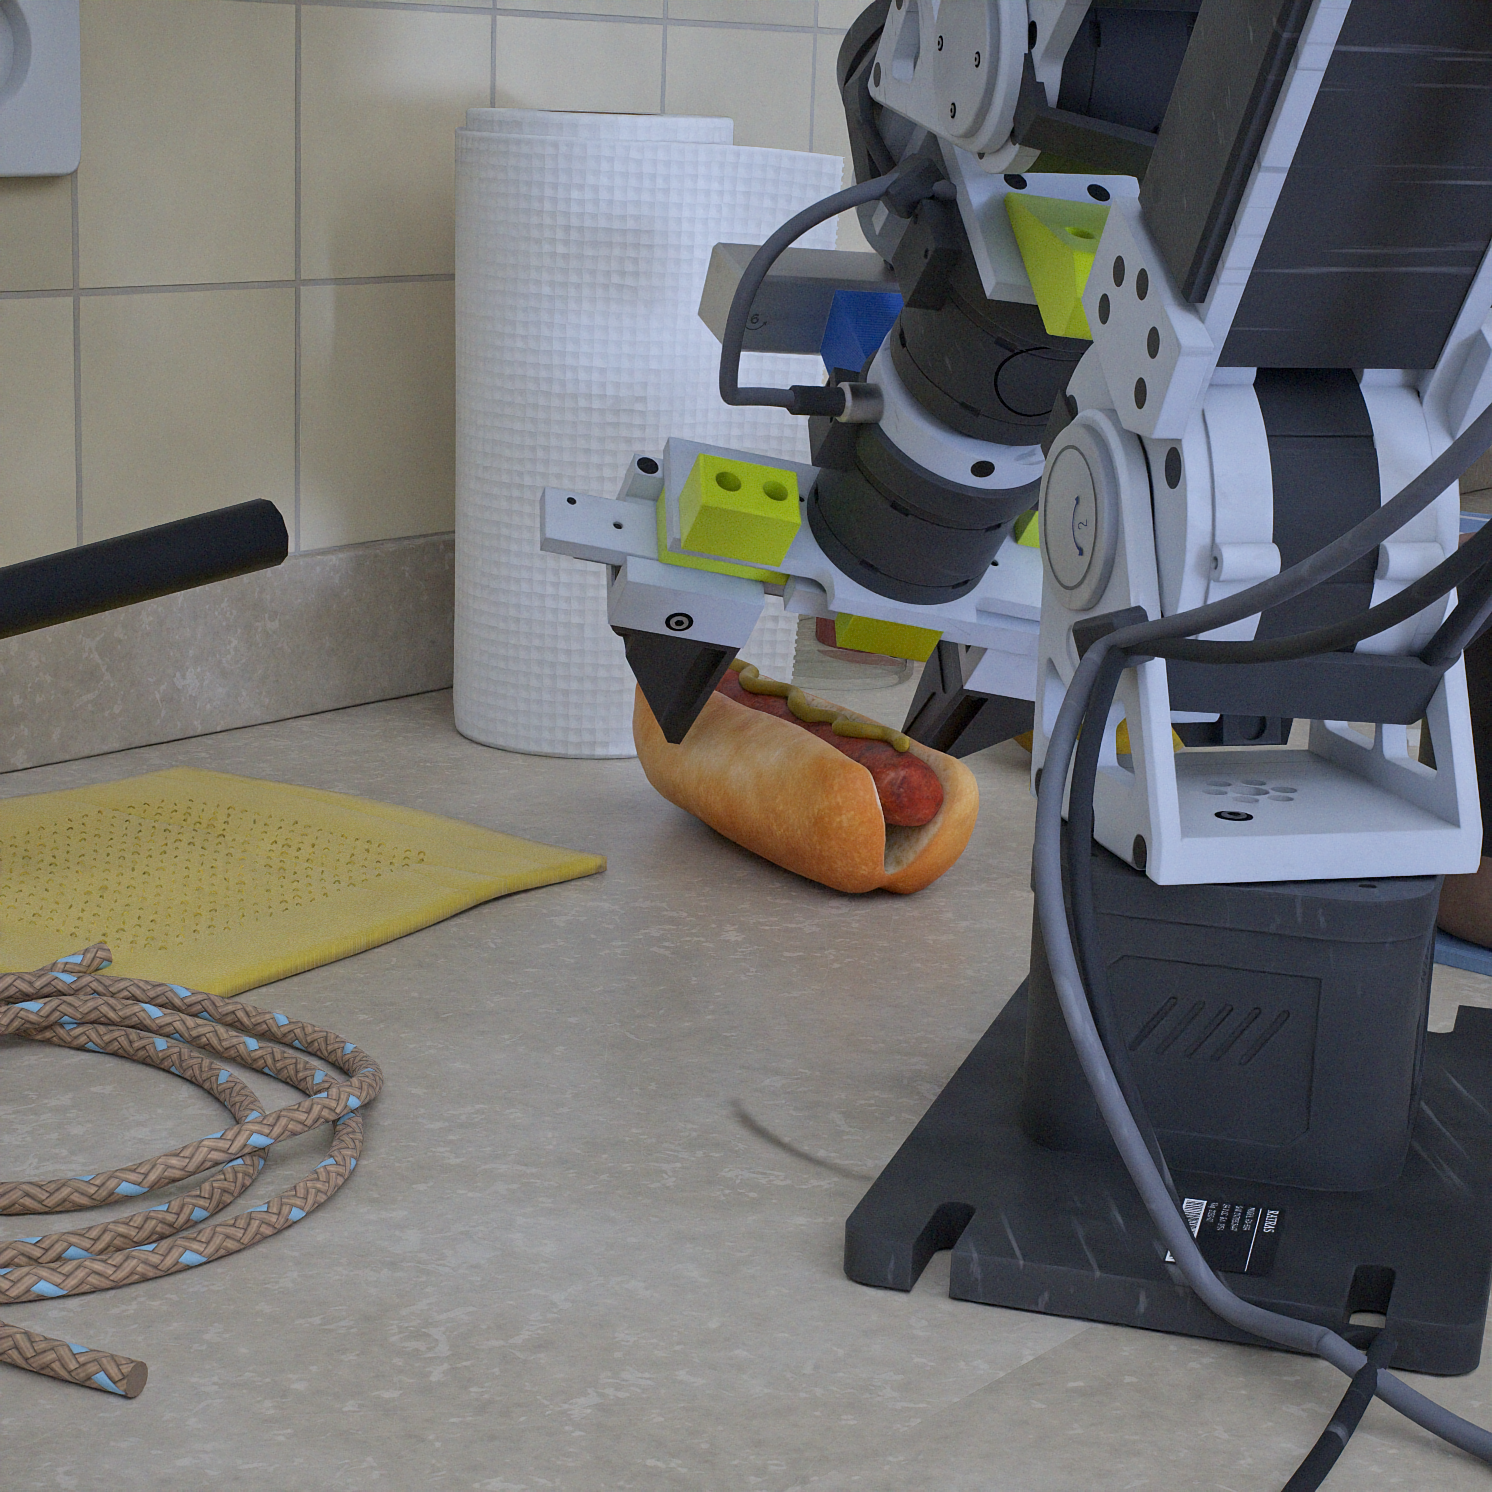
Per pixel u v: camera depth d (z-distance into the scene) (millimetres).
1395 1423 542
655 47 1189
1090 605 640
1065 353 765
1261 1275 579
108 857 876
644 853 917
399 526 1122
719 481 822
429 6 1088
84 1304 572
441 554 1131
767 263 763
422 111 1095
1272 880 619
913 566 828
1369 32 551
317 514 1088
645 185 994
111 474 1010
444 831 912
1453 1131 664
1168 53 693
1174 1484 515
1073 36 678
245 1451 514
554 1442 522
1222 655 559
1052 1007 638
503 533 1030
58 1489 498
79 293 986
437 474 1133
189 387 1030
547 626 1029
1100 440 632
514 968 795
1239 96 566
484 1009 760
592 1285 590
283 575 1069
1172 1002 628
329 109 1059
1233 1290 571
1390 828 626
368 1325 567
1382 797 654
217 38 1014
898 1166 630
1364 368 617
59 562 792
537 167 996
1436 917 672
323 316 1074
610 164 992
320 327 1073
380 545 1112
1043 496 660
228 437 1048
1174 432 607
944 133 730
